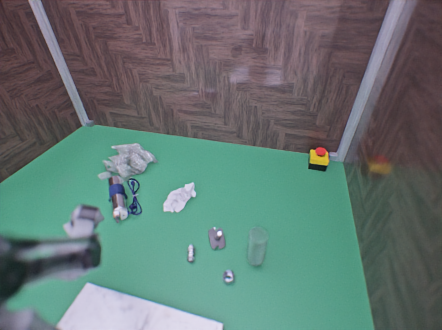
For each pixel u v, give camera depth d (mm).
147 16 900
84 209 470
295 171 986
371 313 574
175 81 1033
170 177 969
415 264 442
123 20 932
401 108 590
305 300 600
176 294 616
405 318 445
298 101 946
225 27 853
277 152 1091
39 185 945
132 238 749
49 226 790
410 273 452
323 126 982
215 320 569
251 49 875
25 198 891
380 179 642
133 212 806
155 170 1005
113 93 1157
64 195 900
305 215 808
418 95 523
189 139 1188
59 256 324
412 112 537
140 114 1192
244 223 786
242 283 635
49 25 1021
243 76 943
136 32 948
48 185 944
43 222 803
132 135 1226
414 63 563
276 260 684
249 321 566
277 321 565
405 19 648
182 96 1068
